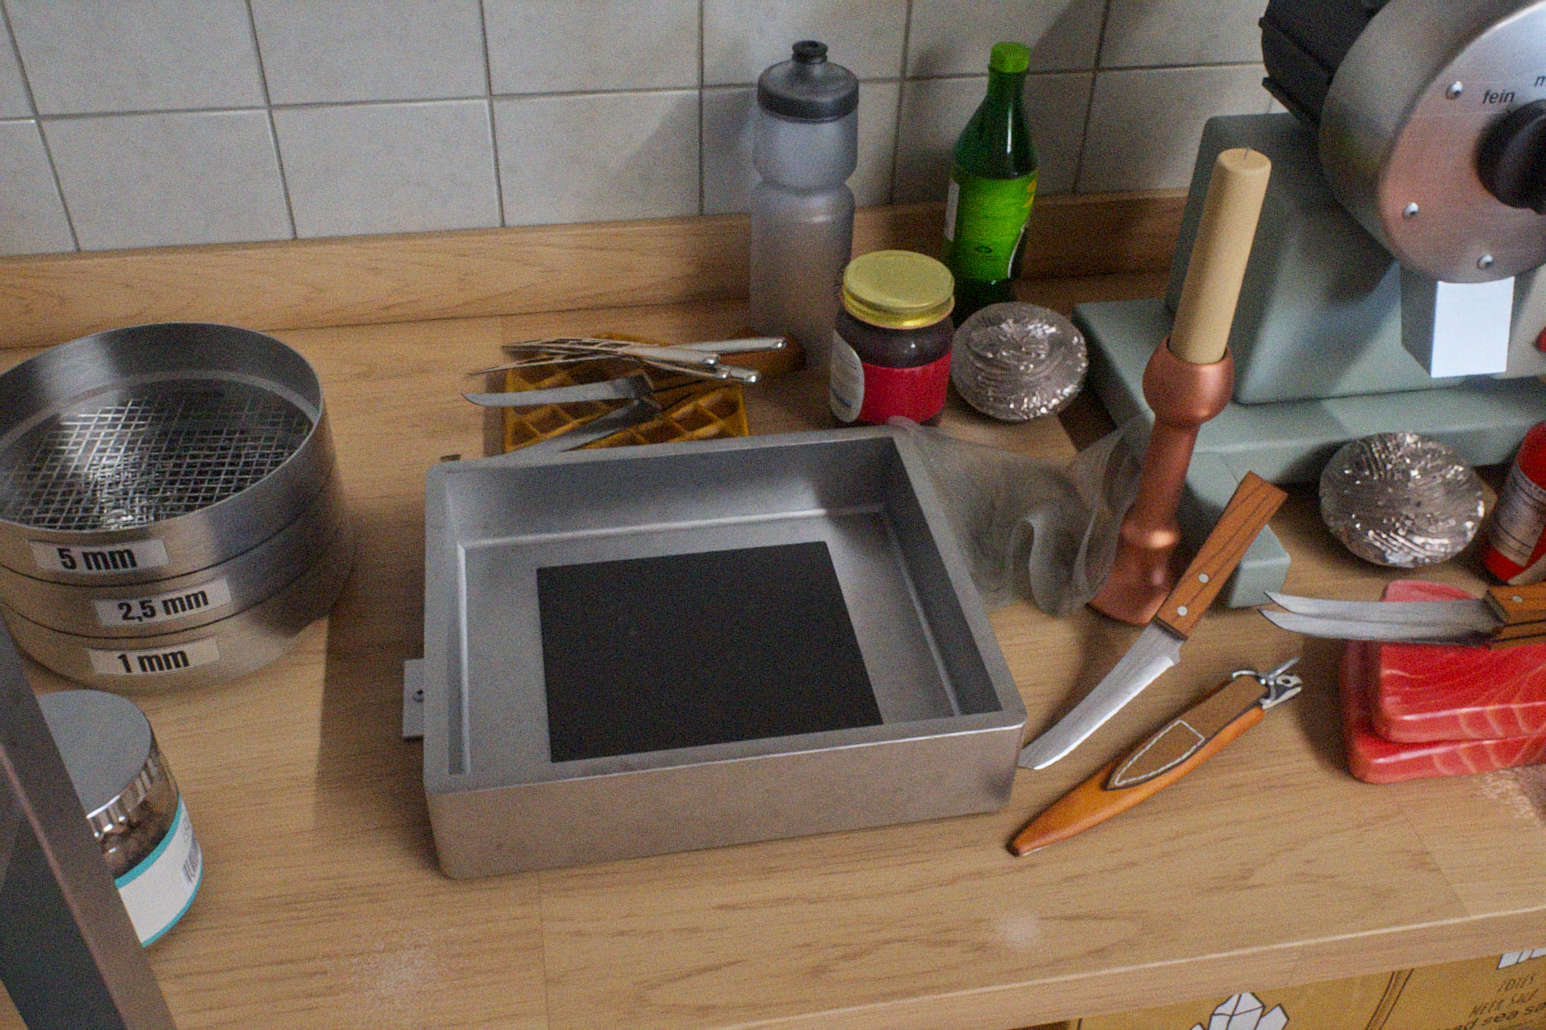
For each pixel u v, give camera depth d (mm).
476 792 687
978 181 1024
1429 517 889
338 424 1021
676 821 727
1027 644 872
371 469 983
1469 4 762
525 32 1016
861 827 758
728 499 923
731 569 883
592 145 1079
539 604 856
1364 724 800
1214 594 834
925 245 1165
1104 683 817
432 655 753
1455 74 759
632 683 808
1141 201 1175
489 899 721
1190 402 794
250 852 739
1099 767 800
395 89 1026
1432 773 796
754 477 915
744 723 787
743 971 695
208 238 1071
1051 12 1077
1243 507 857
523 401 977
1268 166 723
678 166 1102
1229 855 756
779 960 700
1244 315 959
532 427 996
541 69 1035
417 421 1027
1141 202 1176
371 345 1100
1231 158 728
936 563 837
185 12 968
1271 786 793
